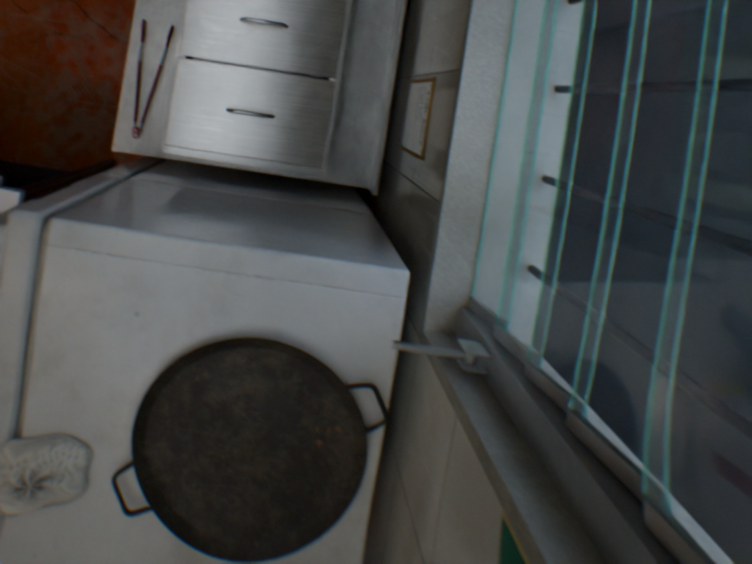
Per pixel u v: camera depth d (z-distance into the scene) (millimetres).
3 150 2217
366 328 777
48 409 770
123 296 774
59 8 2230
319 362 763
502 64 815
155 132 1347
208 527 766
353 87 1353
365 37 1356
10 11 2228
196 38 1135
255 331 775
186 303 775
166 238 777
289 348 765
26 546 767
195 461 768
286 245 814
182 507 766
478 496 528
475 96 814
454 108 821
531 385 580
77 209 839
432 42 1048
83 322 773
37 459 743
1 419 773
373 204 1431
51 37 2227
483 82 814
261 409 770
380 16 1357
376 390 758
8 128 2219
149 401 764
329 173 1349
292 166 1139
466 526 545
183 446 768
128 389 772
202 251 777
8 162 1990
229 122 1132
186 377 770
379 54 1355
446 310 808
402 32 1395
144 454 766
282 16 1137
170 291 775
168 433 768
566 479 465
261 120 1133
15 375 776
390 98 1273
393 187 1205
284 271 777
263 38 1136
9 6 2228
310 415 770
